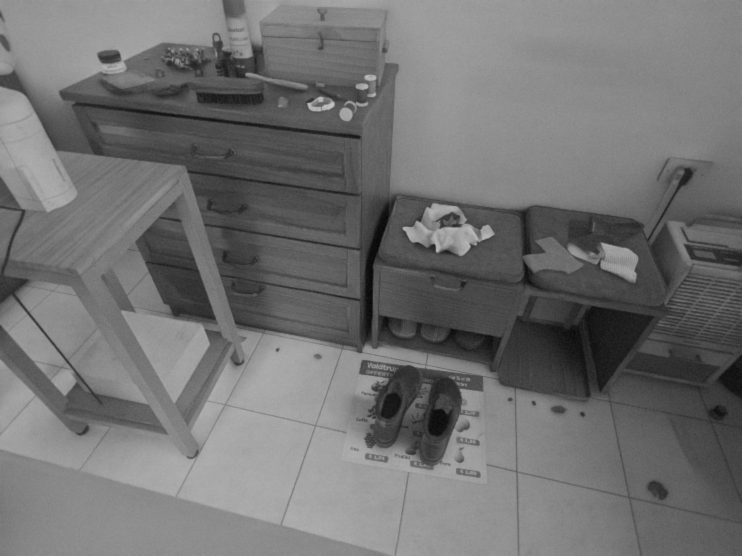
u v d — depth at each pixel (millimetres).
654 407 1374
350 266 1206
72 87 1038
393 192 1525
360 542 1080
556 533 1102
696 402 1390
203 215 1202
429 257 1198
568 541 1089
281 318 1452
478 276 1188
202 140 1040
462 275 1207
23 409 1331
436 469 1216
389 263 1239
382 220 1460
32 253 741
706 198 1291
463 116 1290
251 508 1133
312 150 992
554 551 1073
